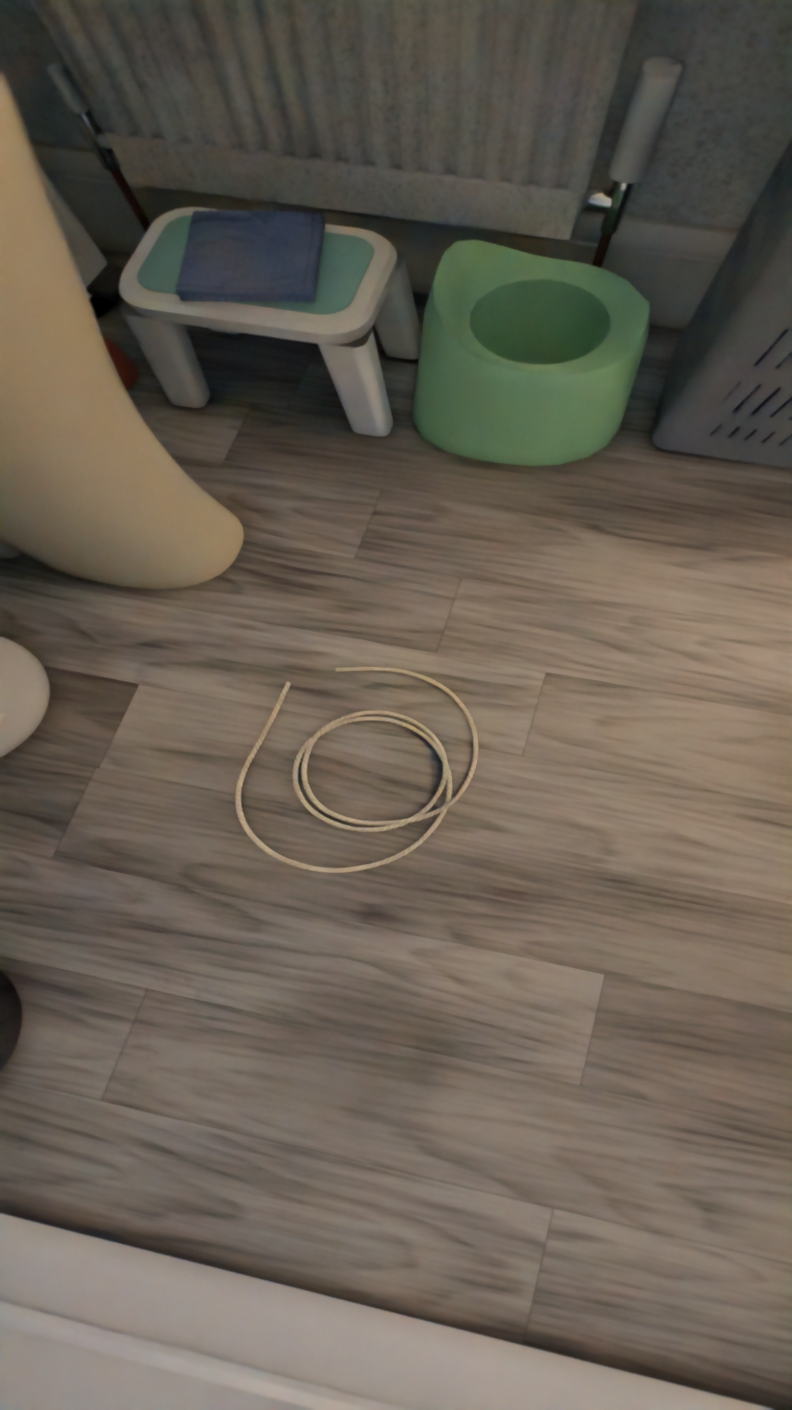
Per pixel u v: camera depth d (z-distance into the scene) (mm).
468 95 406
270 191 511
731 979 458
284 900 479
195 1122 436
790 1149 427
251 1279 404
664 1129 431
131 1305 372
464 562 562
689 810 495
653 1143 429
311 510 580
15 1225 411
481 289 501
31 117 539
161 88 443
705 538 566
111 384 318
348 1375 356
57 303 243
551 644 538
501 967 463
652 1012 453
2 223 198
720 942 466
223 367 630
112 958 468
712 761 506
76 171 580
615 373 482
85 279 608
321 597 554
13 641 545
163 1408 319
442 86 404
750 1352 395
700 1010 453
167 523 453
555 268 502
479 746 512
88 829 497
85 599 556
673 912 473
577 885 479
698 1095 437
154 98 449
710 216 513
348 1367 360
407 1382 358
